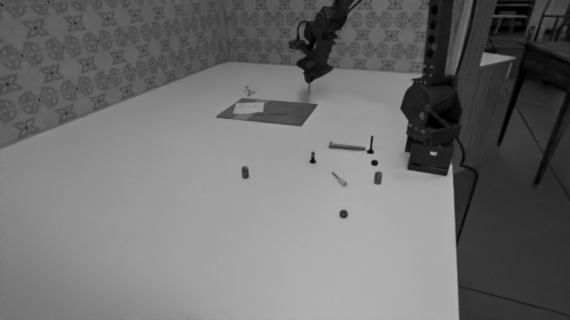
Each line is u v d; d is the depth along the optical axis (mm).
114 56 1206
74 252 545
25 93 954
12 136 942
